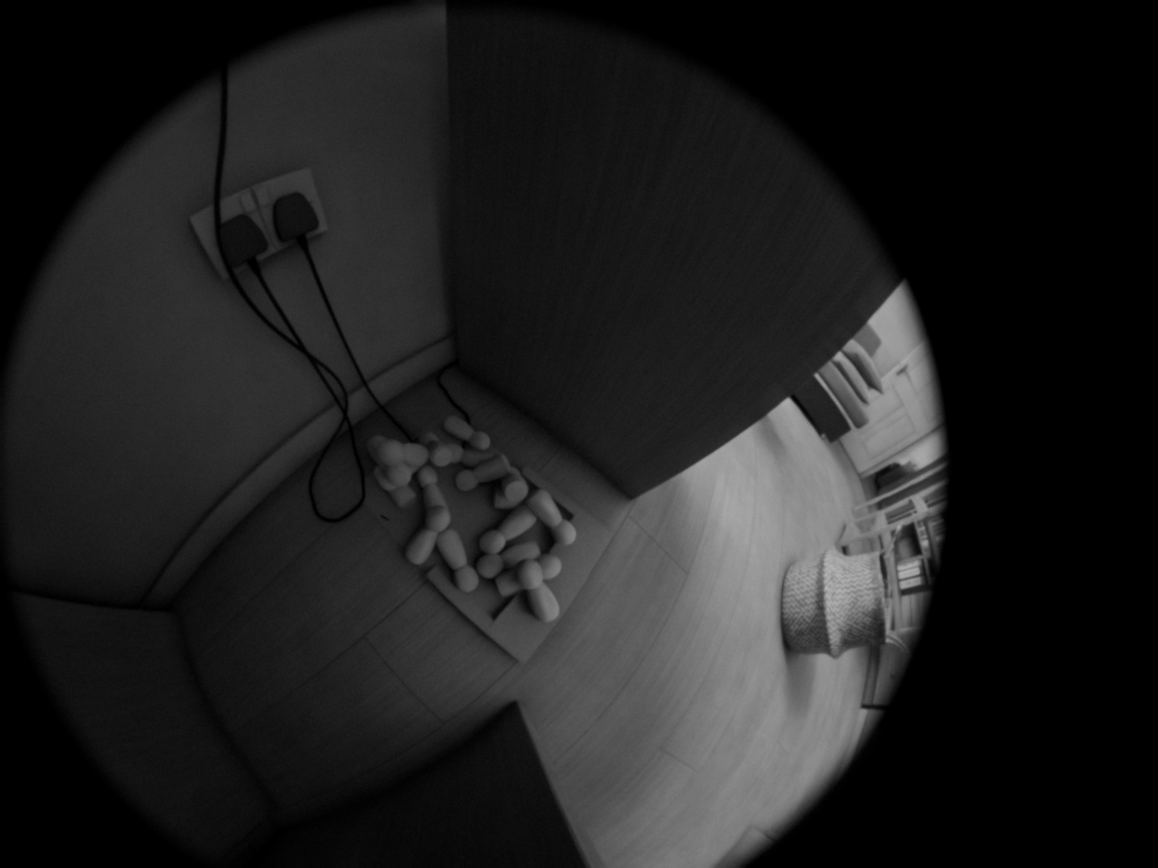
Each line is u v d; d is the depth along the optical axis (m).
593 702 0.227
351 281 0.259
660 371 0.205
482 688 0.251
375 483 0.398
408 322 0.392
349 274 0.248
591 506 0.375
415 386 0.513
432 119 0.097
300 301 0.228
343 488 0.395
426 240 0.278
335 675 0.250
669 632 0.263
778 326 0.071
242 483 0.321
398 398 0.496
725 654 0.217
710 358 0.147
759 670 0.170
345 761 0.175
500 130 0.090
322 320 0.274
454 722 0.225
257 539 0.344
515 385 0.431
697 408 0.191
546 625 0.276
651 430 0.264
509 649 0.263
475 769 0.145
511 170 0.133
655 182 0.068
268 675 0.232
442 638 0.286
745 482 0.387
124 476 0.124
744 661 0.195
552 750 0.193
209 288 0.124
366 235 0.216
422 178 0.180
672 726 0.175
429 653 0.276
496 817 0.070
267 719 0.189
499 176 0.146
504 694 0.246
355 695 0.238
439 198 0.223
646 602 0.293
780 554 0.283
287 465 0.387
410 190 0.190
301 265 0.192
